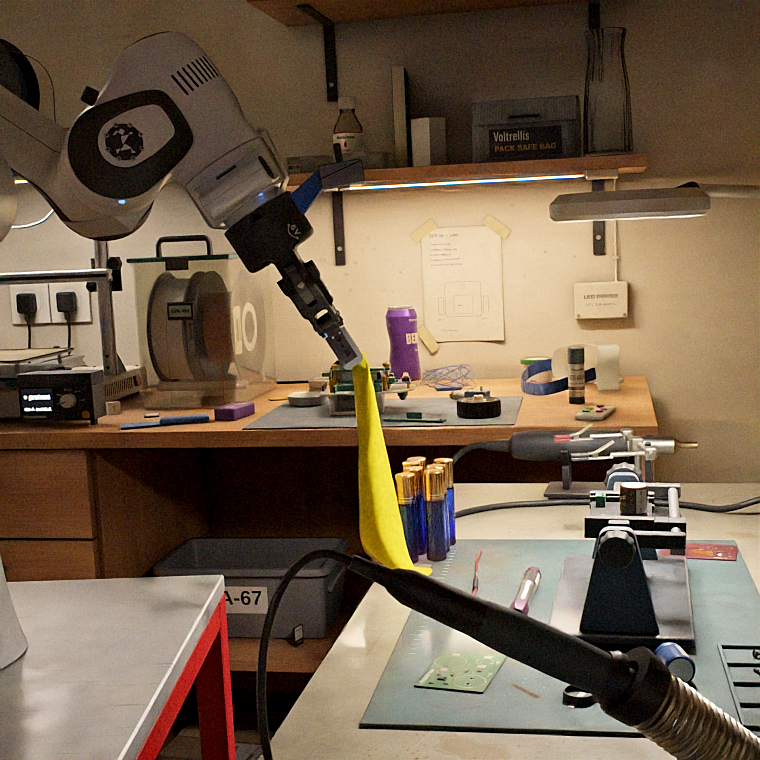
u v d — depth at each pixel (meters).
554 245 2.104
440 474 1.101
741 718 0.727
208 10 2.168
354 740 0.736
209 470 2.259
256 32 2.156
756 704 0.750
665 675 0.554
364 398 1.111
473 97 2.095
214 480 2.260
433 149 1.972
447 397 1.912
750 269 2.043
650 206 0.899
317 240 2.189
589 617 0.870
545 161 1.843
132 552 1.905
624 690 0.556
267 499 2.244
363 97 2.134
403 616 0.967
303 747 0.729
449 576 1.062
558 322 2.122
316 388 1.998
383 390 1.769
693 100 2.022
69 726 0.710
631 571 0.858
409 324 2.053
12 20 2.246
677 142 2.037
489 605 0.551
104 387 1.980
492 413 1.686
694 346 2.080
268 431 1.687
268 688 2.300
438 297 2.157
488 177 1.884
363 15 2.062
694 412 2.097
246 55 2.165
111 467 1.831
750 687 0.782
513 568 1.078
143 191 1.031
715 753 0.585
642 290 2.084
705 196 0.926
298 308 1.097
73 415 1.799
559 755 0.702
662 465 2.121
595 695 0.558
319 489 2.220
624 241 2.078
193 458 2.189
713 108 2.017
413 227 2.149
